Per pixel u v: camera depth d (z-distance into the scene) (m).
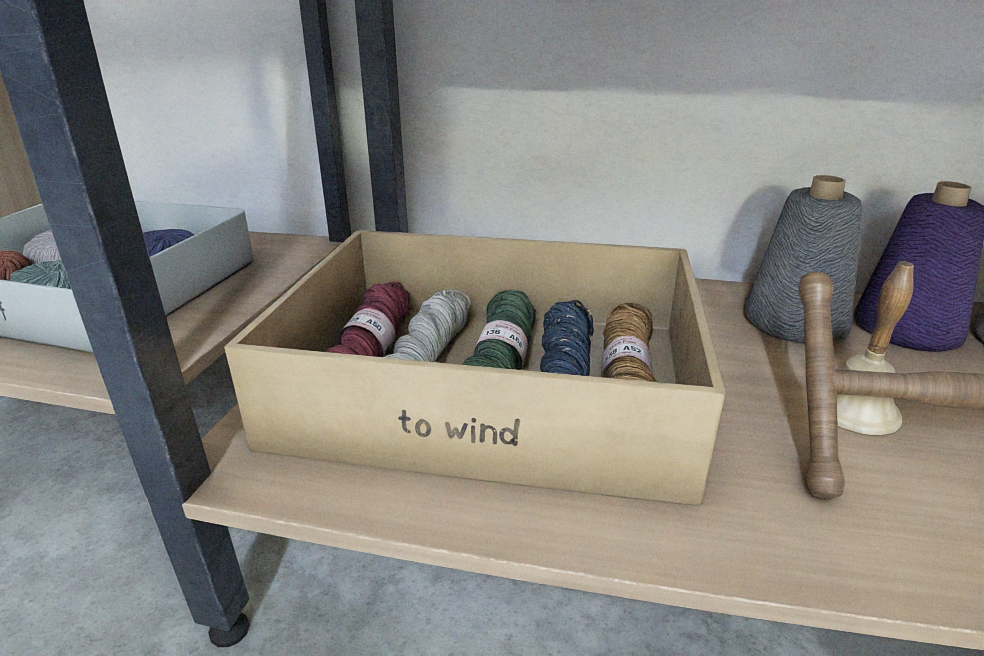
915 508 0.482
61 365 0.650
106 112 0.382
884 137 0.795
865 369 0.567
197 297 0.803
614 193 0.910
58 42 0.342
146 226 0.947
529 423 0.482
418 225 1.003
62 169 0.368
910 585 0.416
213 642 0.591
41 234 0.880
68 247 0.396
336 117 0.913
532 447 0.492
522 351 0.621
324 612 0.628
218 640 0.590
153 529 0.728
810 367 0.515
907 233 0.690
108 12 0.946
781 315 0.723
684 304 0.626
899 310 0.536
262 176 1.023
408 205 0.990
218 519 0.494
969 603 0.401
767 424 0.584
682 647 0.590
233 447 0.559
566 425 0.476
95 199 0.381
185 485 0.494
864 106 0.784
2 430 0.899
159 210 0.925
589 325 0.675
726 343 0.725
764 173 0.850
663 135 0.857
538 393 0.467
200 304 0.784
